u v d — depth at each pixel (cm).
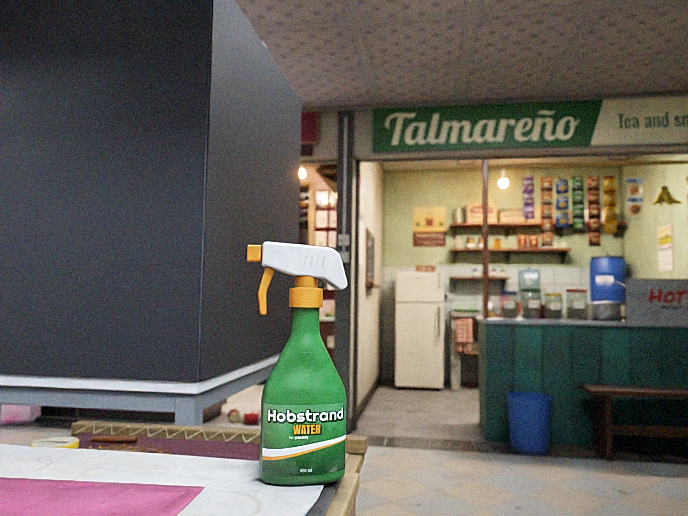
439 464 321.2
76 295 125.5
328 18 280.0
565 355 374.3
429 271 601.3
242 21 145.8
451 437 385.1
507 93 377.4
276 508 43.4
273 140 174.8
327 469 49.0
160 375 120.7
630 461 333.1
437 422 431.8
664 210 508.9
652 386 352.7
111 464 54.1
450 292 641.8
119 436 101.4
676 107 370.9
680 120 369.9
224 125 133.3
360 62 331.5
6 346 127.4
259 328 161.0
